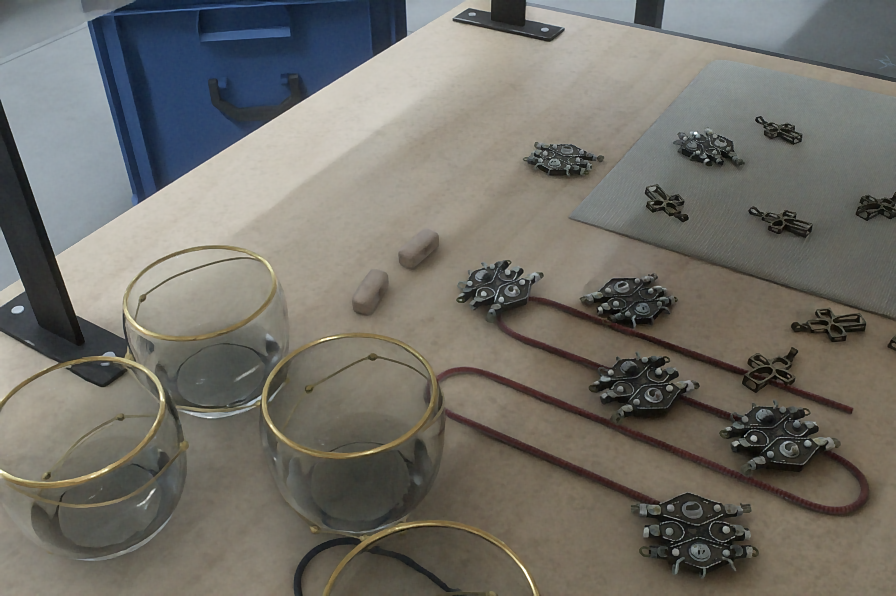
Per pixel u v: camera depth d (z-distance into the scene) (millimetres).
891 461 479
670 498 464
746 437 483
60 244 1187
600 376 536
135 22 1075
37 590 427
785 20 1746
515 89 844
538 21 976
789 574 426
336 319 584
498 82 857
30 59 1677
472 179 717
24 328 577
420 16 1794
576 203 687
